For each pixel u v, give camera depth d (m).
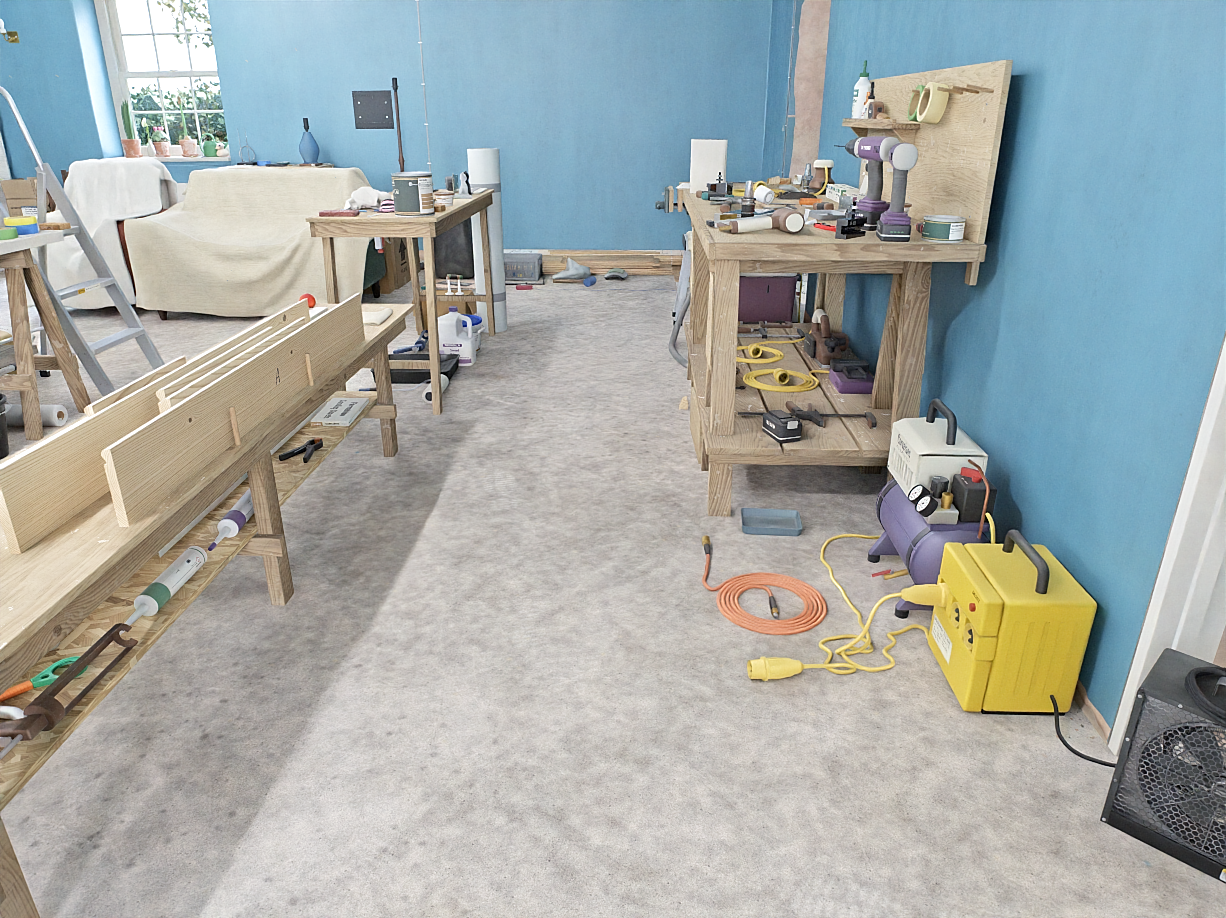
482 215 4.401
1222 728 1.286
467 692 1.811
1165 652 1.443
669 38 6.364
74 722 1.386
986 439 2.267
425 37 6.432
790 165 5.641
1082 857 1.397
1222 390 1.333
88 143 6.835
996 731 1.690
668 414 3.483
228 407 1.746
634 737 1.680
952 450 1.999
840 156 4.015
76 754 1.628
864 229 2.391
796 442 2.489
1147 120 1.542
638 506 2.669
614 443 3.178
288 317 2.337
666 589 2.204
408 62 6.505
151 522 1.429
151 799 1.521
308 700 1.785
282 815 1.489
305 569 2.301
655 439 3.217
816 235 2.292
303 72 6.563
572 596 2.173
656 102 6.542
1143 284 1.553
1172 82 1.467
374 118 6.672
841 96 4.005
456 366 4.065
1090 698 1.715
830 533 2.495
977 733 1.685
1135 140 1.581
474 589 2.205
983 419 2.289
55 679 1.473
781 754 1.633
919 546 1.985
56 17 6.476
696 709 1.759
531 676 1.863
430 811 1.500
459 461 3.016
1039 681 1.688
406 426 3.355
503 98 6.578
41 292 3.213
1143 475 1.546
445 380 3.762
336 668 1.889
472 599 2.159
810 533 2.496
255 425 1.870
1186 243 1.427
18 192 6.627
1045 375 1.935
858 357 3.637
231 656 1.930
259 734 1.686
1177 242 1.452
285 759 1.620
